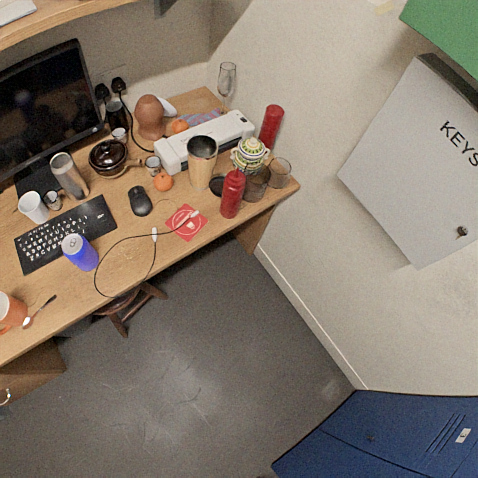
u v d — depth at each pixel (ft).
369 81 1.719
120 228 2.528
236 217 2.727
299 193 3.160
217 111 3.226
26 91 1.779
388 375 3.323
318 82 2.103
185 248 2.529
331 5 1.573
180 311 4.616
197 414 3.942
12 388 2.782
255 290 4.935
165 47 2.724
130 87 2.905
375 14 1.372
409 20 0.903
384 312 2.848
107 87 2.662
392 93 1.378
